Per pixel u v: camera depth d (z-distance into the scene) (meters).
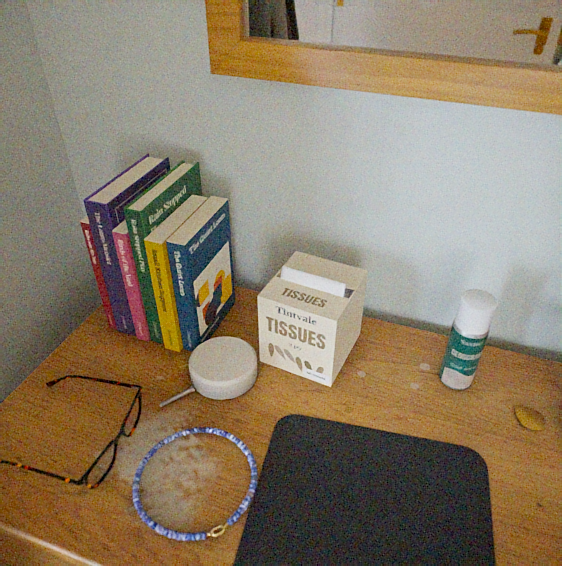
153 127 0.812
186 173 0.733
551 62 0.563
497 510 0.584
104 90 0.803
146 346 0.787
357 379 0.737
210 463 0.629
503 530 0.566
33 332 0.926
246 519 0.572
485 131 0.645
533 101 0.577
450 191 0.705
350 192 0.759
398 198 0.738
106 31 0.744
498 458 0.637
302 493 0.597
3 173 0.790
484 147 0.656
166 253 0.674
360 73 0.623
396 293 0.837
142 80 0.770
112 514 0.578
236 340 0.746
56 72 0.815
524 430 0.670
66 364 0.756
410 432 0.667
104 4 0.721
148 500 0.591
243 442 0.644
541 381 0.736
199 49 0.711
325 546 0.550
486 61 0.584
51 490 0.600
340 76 0.634
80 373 0.743
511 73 0.568
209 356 0.721
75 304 1.019
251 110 0.737
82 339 0.798
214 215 0.718
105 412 0.689
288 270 0.709
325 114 0.703
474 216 0.714
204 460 0.633
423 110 0.656
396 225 0.764
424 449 0.645
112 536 0.559
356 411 0.692
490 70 0.573
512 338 0.810
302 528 0.565
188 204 0.735
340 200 0.772
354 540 0.555
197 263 0.701
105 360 0.763
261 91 0.716
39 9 0.760
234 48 0.659
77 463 0.628
